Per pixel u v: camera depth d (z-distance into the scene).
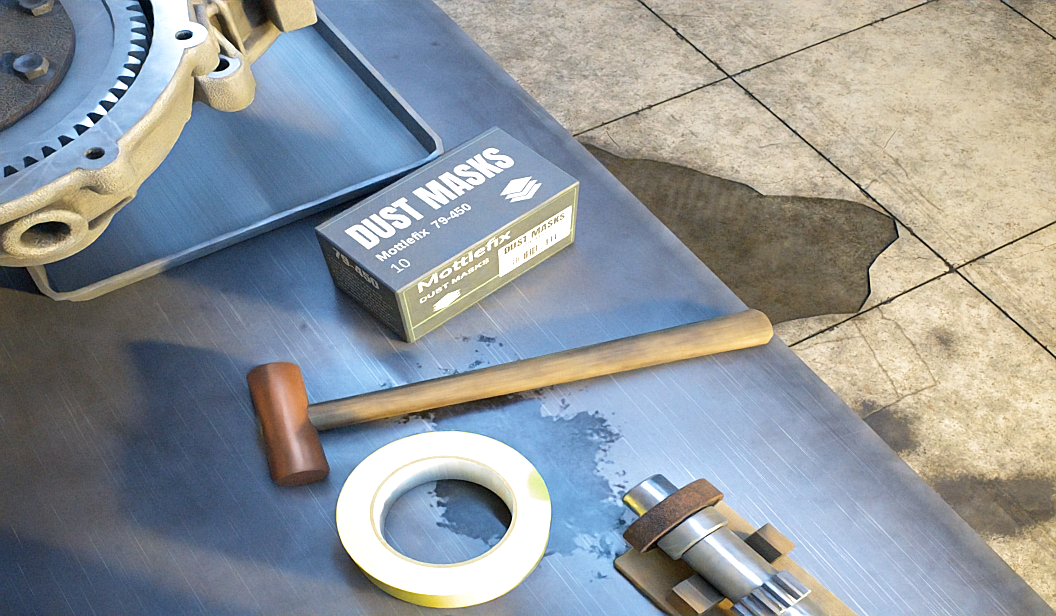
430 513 0.692
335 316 0.773
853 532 0.685
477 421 0.727
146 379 0.745
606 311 0.775
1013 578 0.667
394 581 0.618
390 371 0.749
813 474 0.706
